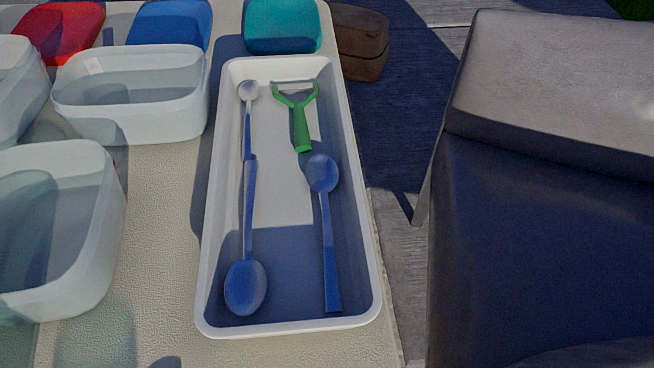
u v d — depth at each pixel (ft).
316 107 1.785
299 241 1.350
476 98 2.765
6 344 1.147
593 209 2.425
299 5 2.315
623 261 2.209
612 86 2.373
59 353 1.132
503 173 2.713
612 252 2.241
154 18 2.209
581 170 2.769
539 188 2.571
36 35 2.088
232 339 1.136
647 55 2.319
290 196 1.470
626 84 2.352
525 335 2.038
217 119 1.555
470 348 2.066
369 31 5.206
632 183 2.695
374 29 5.232
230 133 1.646
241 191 1.483
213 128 1.714
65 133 1.686
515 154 2.896
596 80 2.387
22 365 1.112
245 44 2.095
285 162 1.576
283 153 1.606
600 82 2.384
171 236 1.374
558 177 2.647
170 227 1.397
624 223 2.358
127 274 1.284
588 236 2.306
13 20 2.245
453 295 2.293
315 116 1.748
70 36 2.086
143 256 1.325
